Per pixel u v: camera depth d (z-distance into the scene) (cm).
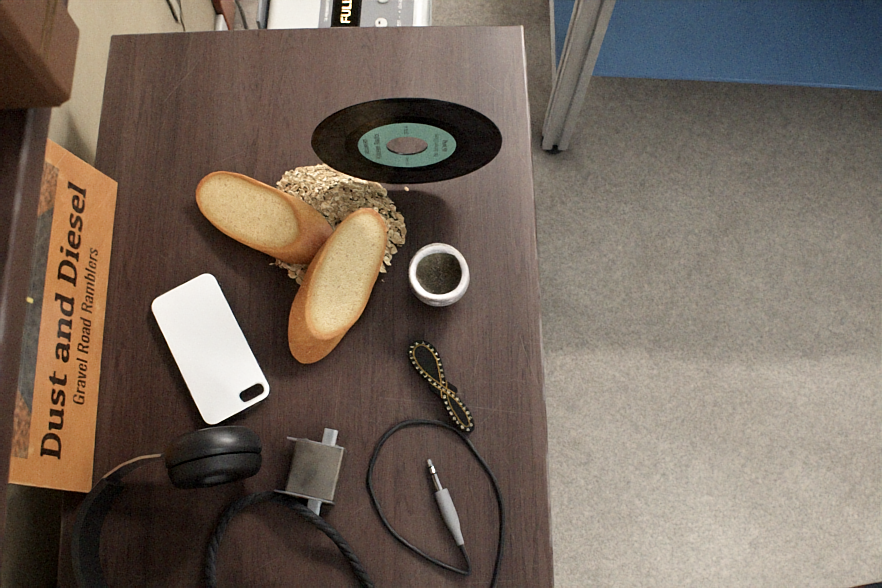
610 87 181.1
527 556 79.2
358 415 82.7
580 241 171.2
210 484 78.5
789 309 167.8
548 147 173.5
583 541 154.9
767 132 178.7
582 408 161.8
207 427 82.2
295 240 83.3
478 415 82.8
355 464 81.4
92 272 83.7
